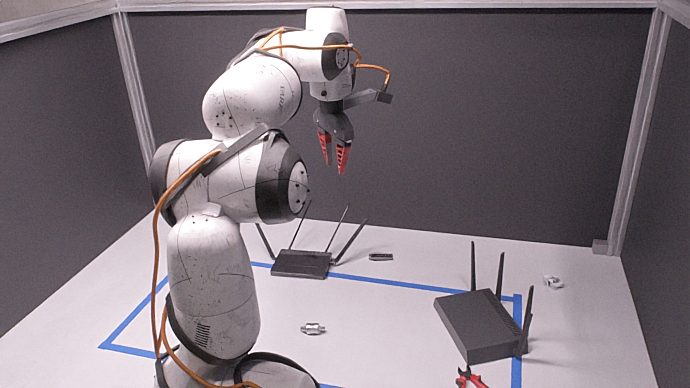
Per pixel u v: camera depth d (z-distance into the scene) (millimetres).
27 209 1513
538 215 1711
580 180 1622
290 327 1445
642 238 1436
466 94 1600
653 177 1384
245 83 708
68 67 1614
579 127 1552
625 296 1488
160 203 676
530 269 1625
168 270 669
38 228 1556
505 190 1704
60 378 1314
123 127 1880
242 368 776
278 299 1556
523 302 1489
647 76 1404
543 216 1708
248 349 728
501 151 1650
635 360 1275
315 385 817
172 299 688
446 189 1759
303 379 768
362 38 1610
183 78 1843
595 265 1625
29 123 1495
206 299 657
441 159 1716
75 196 1687
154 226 694
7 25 1354
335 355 1343
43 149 1550
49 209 1590
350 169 1824
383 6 1511
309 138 1814
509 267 1639
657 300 1265
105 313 1535
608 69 1460
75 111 1657
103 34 1745
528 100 1558
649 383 1211
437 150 1706
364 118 1725
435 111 1650
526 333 1232
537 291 1529
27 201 1511
